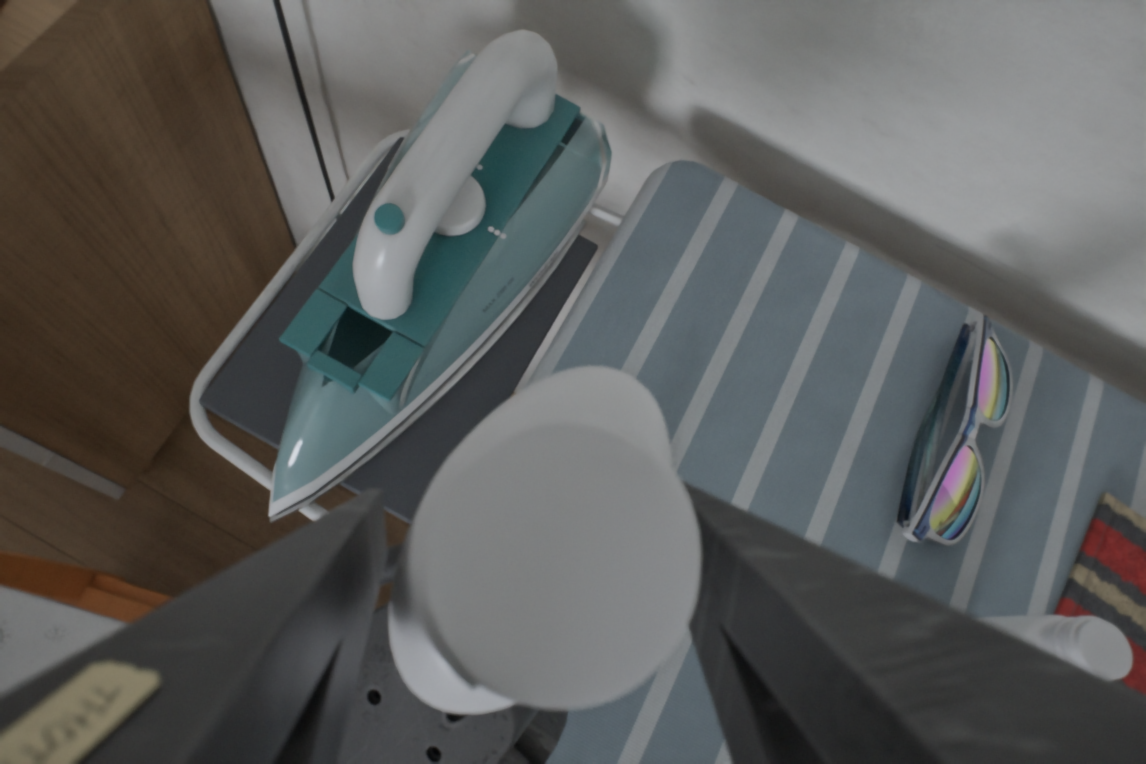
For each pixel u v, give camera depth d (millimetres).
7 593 466
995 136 466
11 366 756
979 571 463
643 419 91
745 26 488
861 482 471
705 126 576
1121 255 493
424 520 65
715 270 507
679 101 568
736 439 469
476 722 192
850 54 468
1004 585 462
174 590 1193
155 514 1226
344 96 787
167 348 1019
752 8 474
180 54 754
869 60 465
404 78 710
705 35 508
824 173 559
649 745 406
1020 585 464
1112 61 397
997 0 399
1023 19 401
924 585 455
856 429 483
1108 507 485
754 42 494
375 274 363
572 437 64
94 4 615
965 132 474
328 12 683
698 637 88
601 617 62
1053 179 471
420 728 196
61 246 737
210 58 800
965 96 454
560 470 64
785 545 76
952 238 551
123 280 856
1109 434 507
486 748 191
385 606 200
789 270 515
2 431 796
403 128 783
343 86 772
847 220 587
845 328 506
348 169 918
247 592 66
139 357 967
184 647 58
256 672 56
